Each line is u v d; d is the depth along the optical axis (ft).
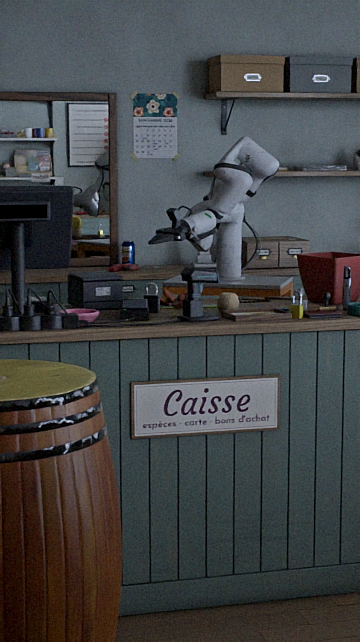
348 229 18.083
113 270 16.237
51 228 11.601
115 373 11.085
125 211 17.151
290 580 11.856
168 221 17.338
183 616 11.458
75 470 8.336
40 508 8.125
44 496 8.145
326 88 16.925
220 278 13.910
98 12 16.622
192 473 11.434
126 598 11.434
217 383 11.338
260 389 11.461
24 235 11.508
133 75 16.882
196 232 12.985
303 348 11.534
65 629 8.323
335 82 16.946
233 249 13.882
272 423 11.547
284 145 17.618
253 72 16.615
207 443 11.427
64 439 8.281
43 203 11.191
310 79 16.844
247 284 13.542
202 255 16.867
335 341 11.610
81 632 8.444
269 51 17.341
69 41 16.580
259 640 10.885
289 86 16.812
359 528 11.989
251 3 17.164
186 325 11.137
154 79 16.969
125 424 11.186
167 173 17.226
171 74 17.021
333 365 11.643
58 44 16.547
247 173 12.987
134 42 16.815
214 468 11.485
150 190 17.199
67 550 8.257
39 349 10.865
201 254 16.886
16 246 11.403
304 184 17.791
